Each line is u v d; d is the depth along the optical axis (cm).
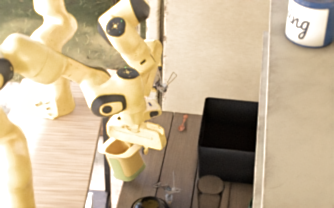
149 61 234.2
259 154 191.8
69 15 283.8
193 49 293.4
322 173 138.0
